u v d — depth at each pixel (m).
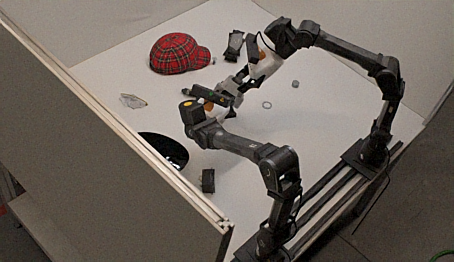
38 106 0.994
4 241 2.180
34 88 0.953
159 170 0.739
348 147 1.834
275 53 1.528
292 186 1.196
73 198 1.166
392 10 1.851
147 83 1.902
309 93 1.993
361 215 2.536
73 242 1.419
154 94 1.870
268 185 1.197
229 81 1.627
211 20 2.210
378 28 1.934
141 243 0.968
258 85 1.562
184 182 0.732
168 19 2.169
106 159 0.867
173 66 1.912
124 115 1.782
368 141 1.659
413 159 2.835
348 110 1.961
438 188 2.723
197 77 1.962
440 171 2.805
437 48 1.800
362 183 1.709
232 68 2.025
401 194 2.660
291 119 1.886
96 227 1.151
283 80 2.021
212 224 0.694
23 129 1.172
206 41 2.112
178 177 0.737
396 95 1.490
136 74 1.925
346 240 2.428
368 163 1.749
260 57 1.557
